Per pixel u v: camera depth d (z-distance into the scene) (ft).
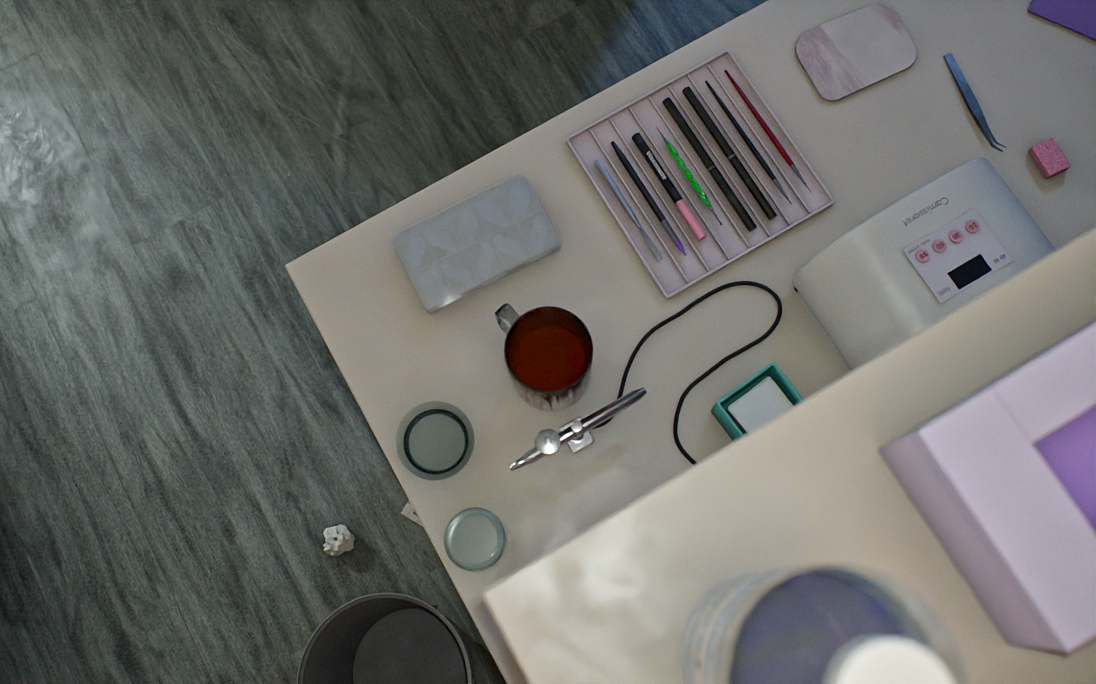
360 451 5.870
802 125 3.595
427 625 5.596
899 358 1.914
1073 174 3.508
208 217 6.279
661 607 1.817
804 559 1.828
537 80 6.427
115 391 6.020
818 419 1.891
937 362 1.909
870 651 1.044
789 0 3.722
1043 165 3.482
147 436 5.943
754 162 3.556
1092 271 1.942
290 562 5.725
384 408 3.396
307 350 6.037
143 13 6.665
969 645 1.780
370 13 6.597
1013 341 1.913
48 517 5.845
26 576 5.765
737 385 3.368
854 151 3.562
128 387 6.023
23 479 5.908
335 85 6.475
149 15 6.659
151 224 6.282
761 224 3.487
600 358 3.409
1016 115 3.572
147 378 6.032
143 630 5.663
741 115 3.597
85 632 5.673
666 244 3.492
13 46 6.641
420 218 3.563
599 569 1.838
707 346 3.405
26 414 6.006
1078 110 3.567
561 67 6.443
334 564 5.713
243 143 6.397
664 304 3.448
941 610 1.796
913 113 3.589
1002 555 1.598
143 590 5.719
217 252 6.218
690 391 3.369
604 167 3.554
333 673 5.209
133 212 6.308
